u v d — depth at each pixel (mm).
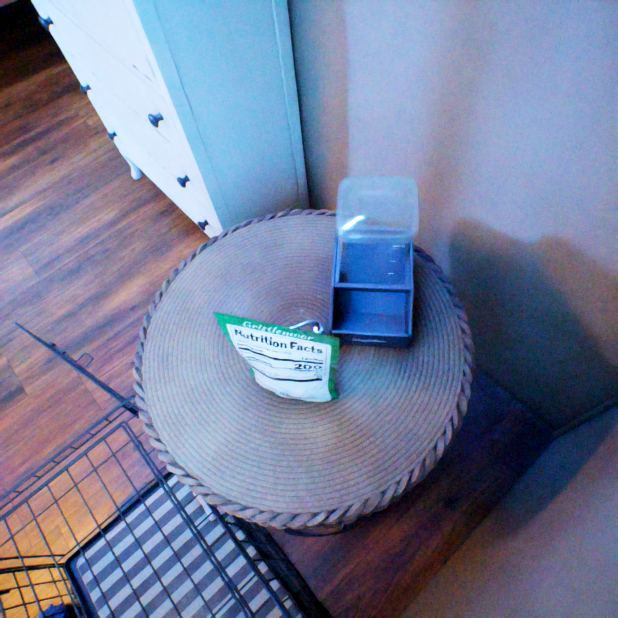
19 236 1774
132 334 1510
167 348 741
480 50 693
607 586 433
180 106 936
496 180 827
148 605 1090
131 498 1211
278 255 810
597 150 652
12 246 1752
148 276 1620
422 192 1011
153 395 704
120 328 1526
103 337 1516
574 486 734
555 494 787
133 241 1706
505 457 1212
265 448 647
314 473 624
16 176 1942
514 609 549
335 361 543
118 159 1932
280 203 1386
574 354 965
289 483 621
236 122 1069
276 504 610
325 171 1288
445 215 1000
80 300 1598
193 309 772
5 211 1847
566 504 694
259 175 1240
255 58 992
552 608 478
